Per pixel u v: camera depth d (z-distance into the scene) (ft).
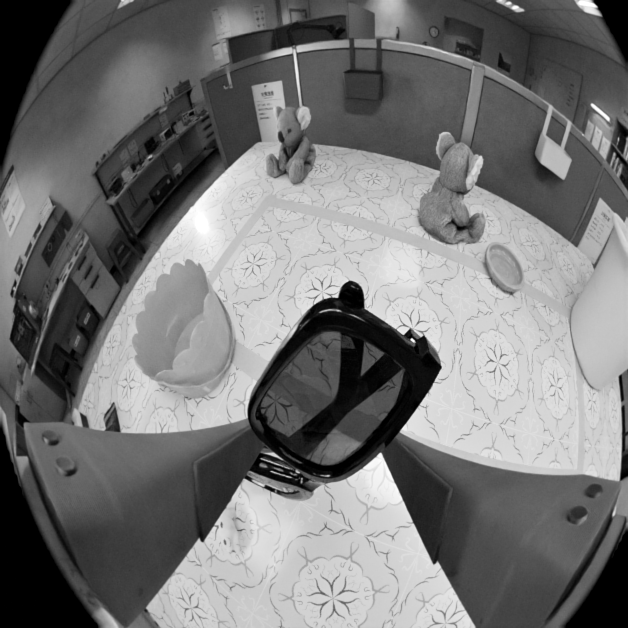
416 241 1.622
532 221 1.731
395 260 1.538
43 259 2.412
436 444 0.917
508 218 1.749
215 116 3.470
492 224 1.701
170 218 7.737
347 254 1.600
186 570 0.572
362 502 0.827
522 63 8.676
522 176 2.020
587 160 1.107
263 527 0.774
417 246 1.594
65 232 3.452
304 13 13.328
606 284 0.578
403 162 2.300
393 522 0.759
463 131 2.162
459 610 0.412
